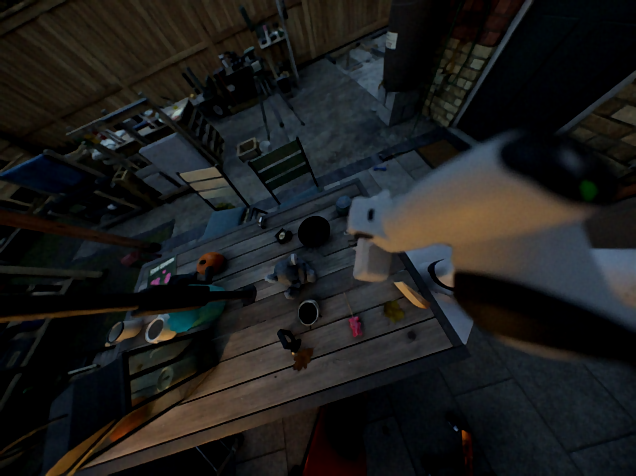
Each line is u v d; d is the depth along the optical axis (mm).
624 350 94
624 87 795
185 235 2021
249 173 2323
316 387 491
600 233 697
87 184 2175
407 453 824
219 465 857
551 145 91
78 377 1109
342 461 562
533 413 790
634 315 101
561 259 116
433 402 884
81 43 2734
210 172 1090
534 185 86
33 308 220
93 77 3078
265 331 601
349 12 3392
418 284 555
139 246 1823
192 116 2270
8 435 1357
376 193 1629
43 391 1471
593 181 83
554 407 784
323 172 1966
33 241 2908
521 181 88
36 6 2361
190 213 2208
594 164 87
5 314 202
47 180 1952
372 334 520
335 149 2112
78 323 1749
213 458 863
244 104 3418
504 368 880
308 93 3106
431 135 1824
